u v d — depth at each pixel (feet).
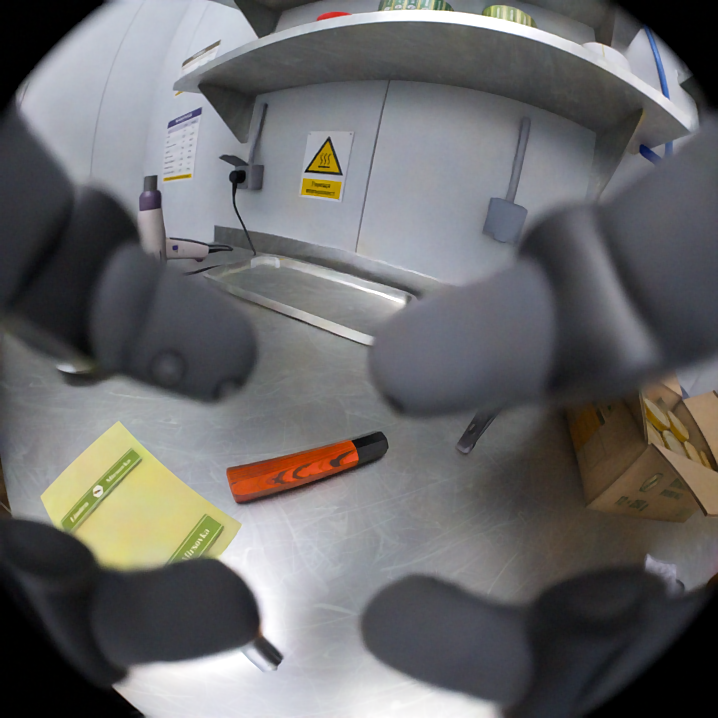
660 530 0.420
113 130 1.798
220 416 0.763
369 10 0.877
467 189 1.456
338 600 0.398
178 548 0.393
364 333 1.194
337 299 1.631
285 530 0.522
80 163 1.619
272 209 2.144
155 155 2.505
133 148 2.336
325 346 1.201
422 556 0.510
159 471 0.542
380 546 0.526
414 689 0.206
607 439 0.668
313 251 2.088
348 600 0.401
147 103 1.990
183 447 0.632
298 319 1.367
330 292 1.709
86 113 1.142
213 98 1.334
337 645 0.304
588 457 0.742
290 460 0.609
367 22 0.566
